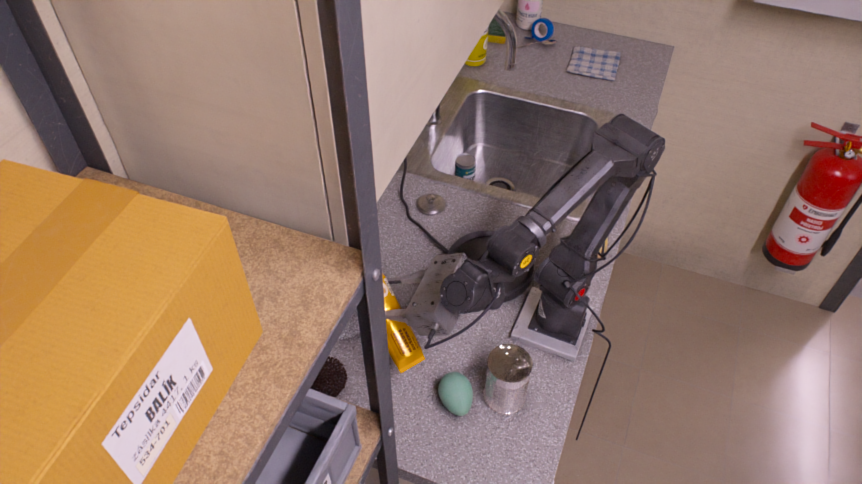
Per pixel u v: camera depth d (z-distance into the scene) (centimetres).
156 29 64.6
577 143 183.6
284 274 65.7
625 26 201.3
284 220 79.0
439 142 169.6
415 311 103.5
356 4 47.3
